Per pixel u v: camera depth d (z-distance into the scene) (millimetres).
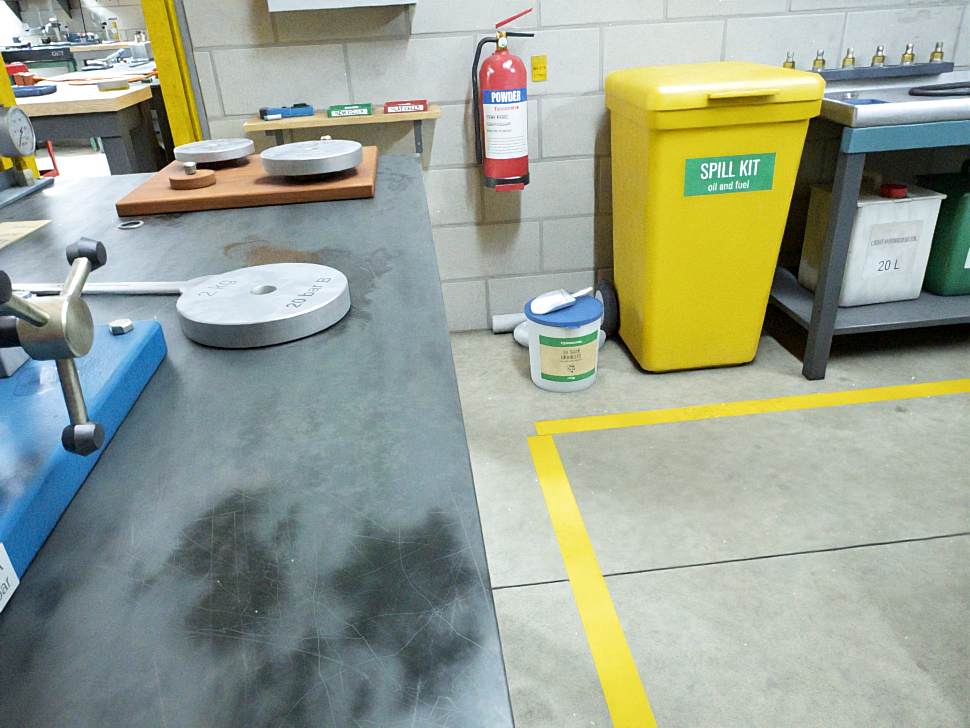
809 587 1464
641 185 2041
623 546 1600
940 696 1229
